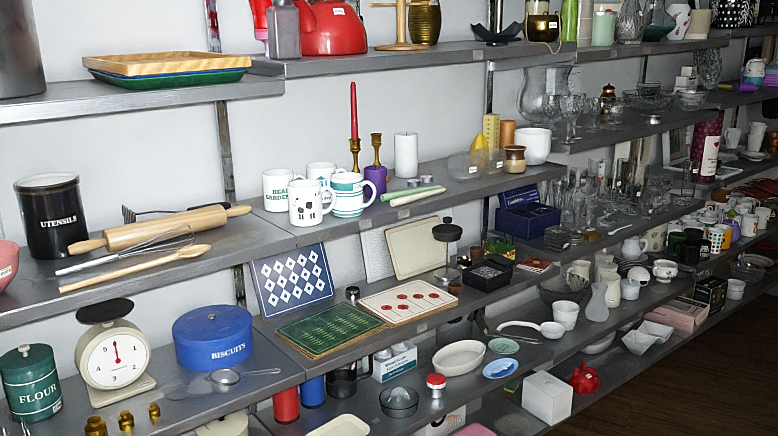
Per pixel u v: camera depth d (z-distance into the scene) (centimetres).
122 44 142.2
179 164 157.1
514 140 199.4
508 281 195.8
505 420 232.6
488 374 203.7
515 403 242.5
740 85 279.2
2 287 111.1
